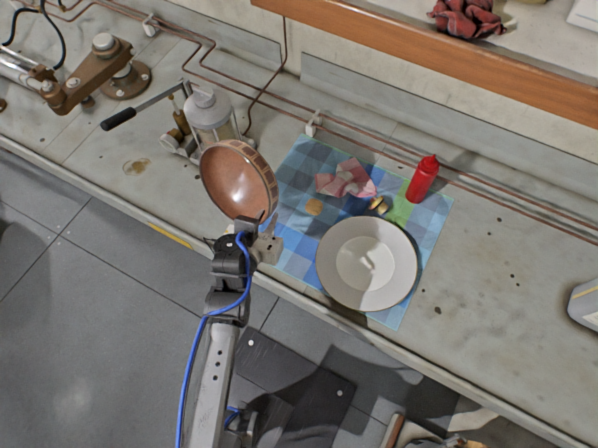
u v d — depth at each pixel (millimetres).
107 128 887
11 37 1356
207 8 1282
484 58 599
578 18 669
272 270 1042
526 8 700
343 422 1422
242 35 1299
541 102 613
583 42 662
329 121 1253
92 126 1257
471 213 1107
